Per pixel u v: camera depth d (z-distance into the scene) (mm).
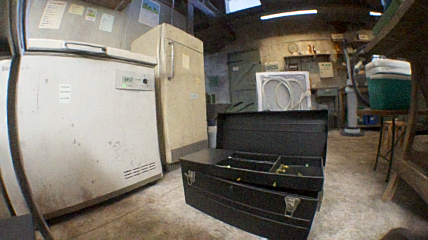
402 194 321
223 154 729
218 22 2943
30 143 319
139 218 587
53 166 410
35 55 309
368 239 244
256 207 477
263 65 3495
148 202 739
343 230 359
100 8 976
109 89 683
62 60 441
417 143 725
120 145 739
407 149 310
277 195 424
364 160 914
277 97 1617
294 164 611
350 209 458
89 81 581
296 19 2914
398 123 851
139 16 1399
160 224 562
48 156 395
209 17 2645
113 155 698
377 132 1759
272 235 433
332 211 498
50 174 390
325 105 2676
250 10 2809
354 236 300
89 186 557
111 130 696
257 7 2721
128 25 1303
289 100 1524
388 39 265
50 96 411
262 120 809
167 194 843
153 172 926
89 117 591
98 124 633
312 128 633
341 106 2597
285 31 3107
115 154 709
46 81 385
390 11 174
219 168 580
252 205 485
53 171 406
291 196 394
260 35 3430
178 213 655
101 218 525
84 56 538
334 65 2646
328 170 931
